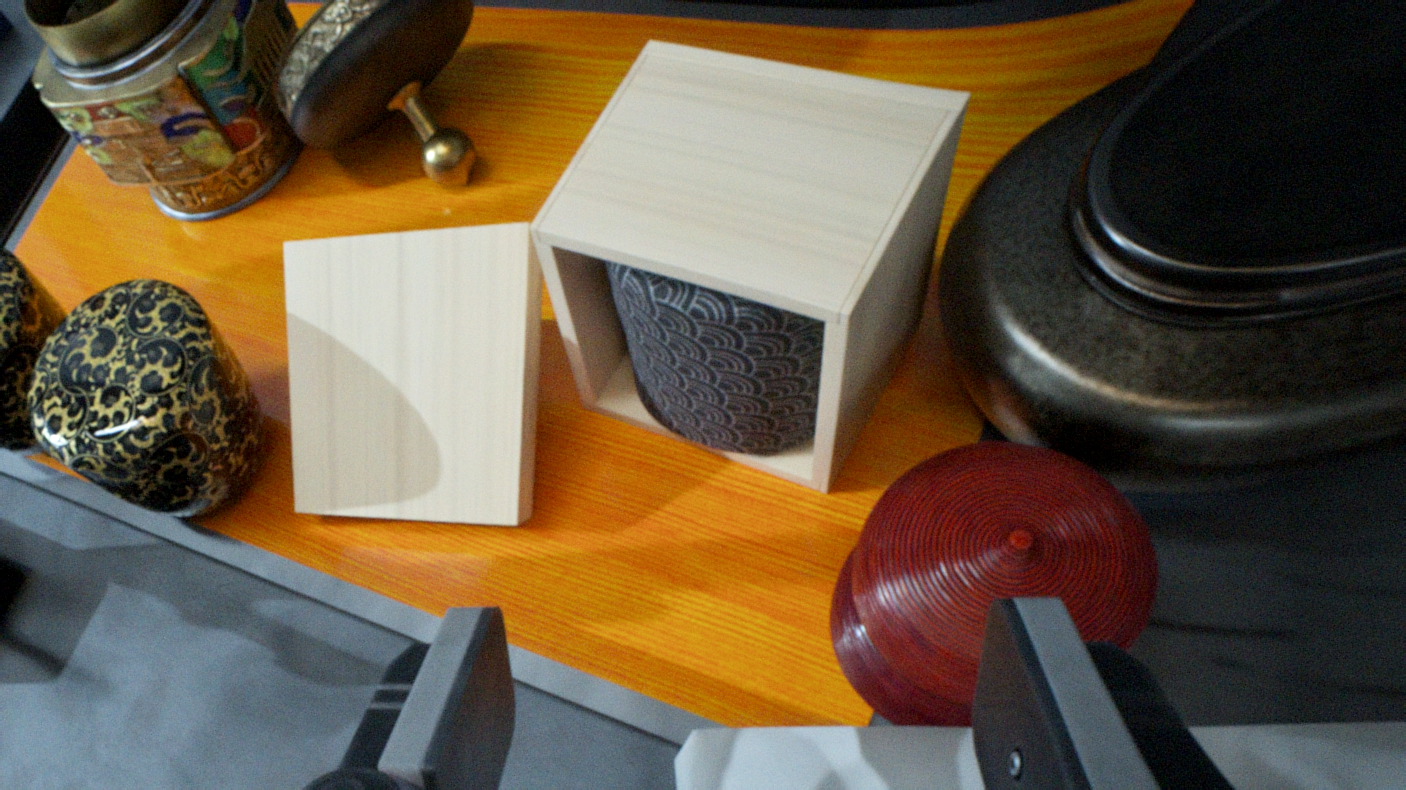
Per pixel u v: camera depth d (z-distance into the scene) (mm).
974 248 240
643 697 303
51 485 439
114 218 479
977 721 113
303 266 329
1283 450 208
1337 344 203
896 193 220
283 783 299
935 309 302
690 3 381
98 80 381
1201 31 299
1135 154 209
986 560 210
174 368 325
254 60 388
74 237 486
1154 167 206
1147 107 211
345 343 330
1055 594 203
